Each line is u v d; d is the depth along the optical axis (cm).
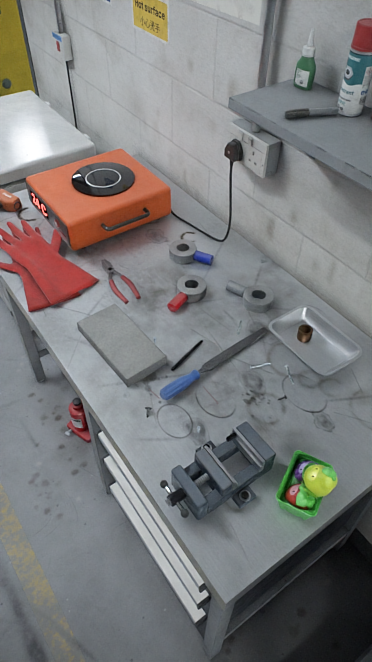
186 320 125.8
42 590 161.1
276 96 99.2
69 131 198.8
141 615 156.8
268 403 109.0
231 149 125.0
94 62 181.6
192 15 127.6
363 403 109.5
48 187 146.6
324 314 128.1
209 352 118.7
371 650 77.9
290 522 91.3
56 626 154.3
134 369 111.0
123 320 121.3
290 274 138.9
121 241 147.5
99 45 173.4
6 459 192.4
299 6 100.4
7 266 136.9
